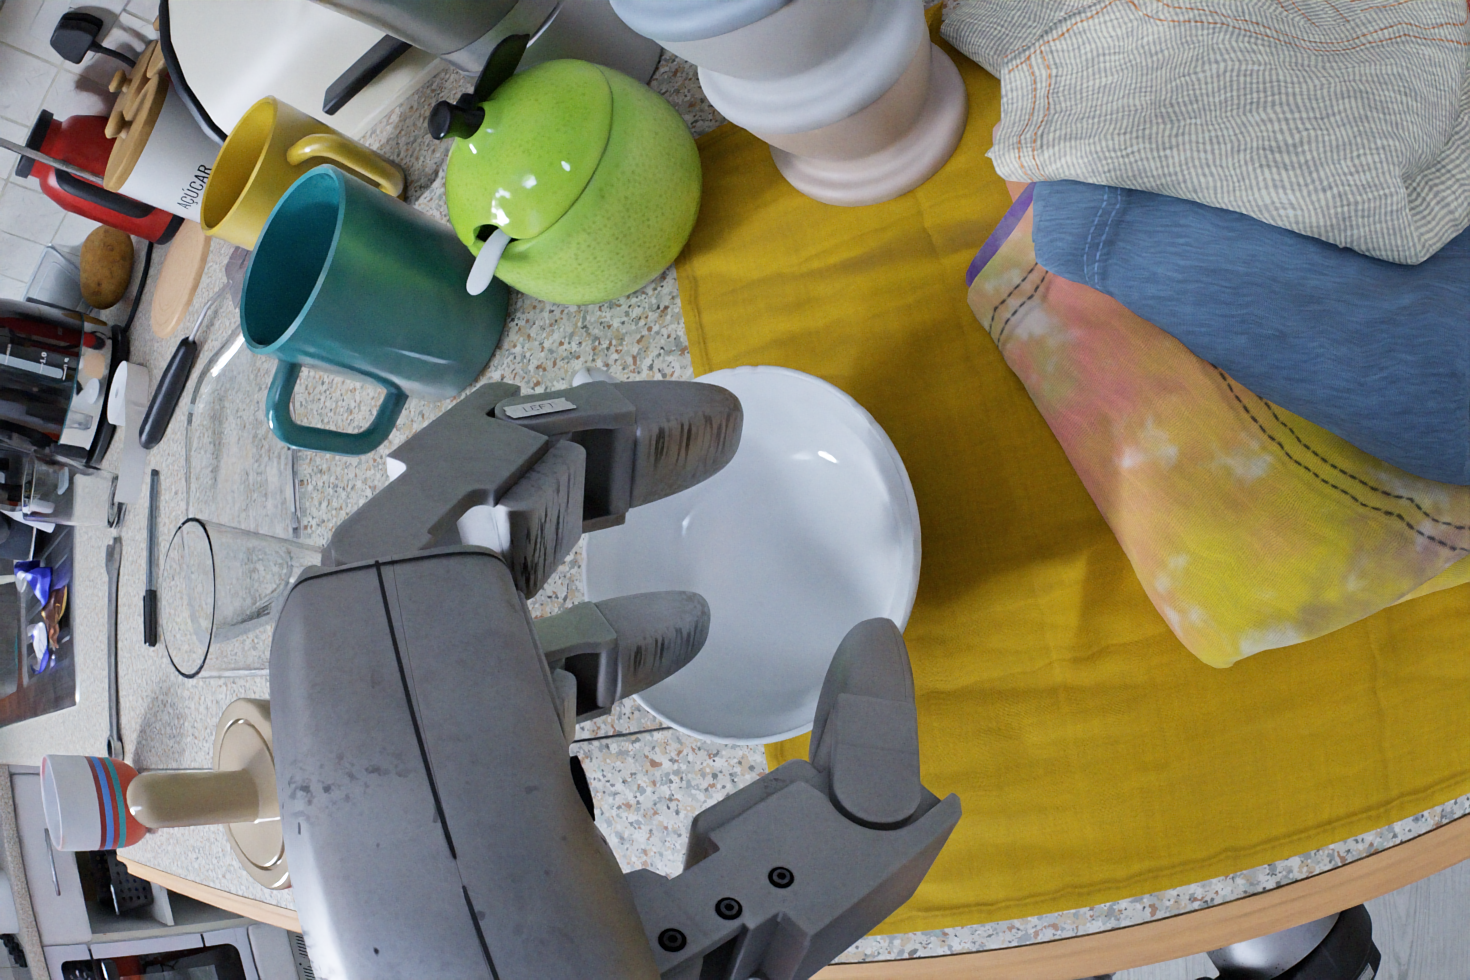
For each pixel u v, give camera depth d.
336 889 0.066
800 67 0.201
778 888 0.098
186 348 0.519
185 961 1.292
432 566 0.100
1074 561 0.212
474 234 0.256
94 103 0.558
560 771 0.084
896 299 0.253
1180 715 0.188
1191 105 0.163
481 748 0.081
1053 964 0.197
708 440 0.166
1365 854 0.149
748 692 0.222
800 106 0.213
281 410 0.290
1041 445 0.222
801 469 0.236
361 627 0.089
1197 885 0.175
